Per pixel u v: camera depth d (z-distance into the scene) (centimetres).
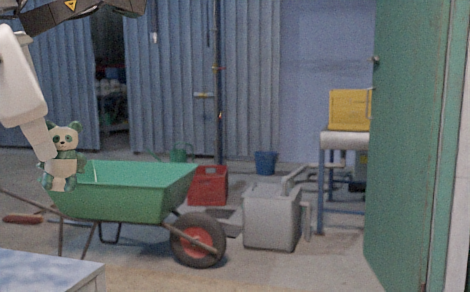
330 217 382.1
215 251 273.2
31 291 85.2
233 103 603.5
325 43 562.7
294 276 274.1
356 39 551.5
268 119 594.2
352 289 257.4
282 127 600.8
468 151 185.3
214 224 274.4
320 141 327.0
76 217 275.0
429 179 192.2
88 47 651.4
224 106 608.0
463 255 194.5
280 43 578.7
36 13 40.8
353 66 558.9
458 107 179.8
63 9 41.5
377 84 266.9
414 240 207.3
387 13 247.2
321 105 580.0
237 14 579.6
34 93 34.0
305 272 279.4
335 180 423.0
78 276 91.3
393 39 236.9
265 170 529.5
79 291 89.9
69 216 275.8
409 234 213.8
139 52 629.1
